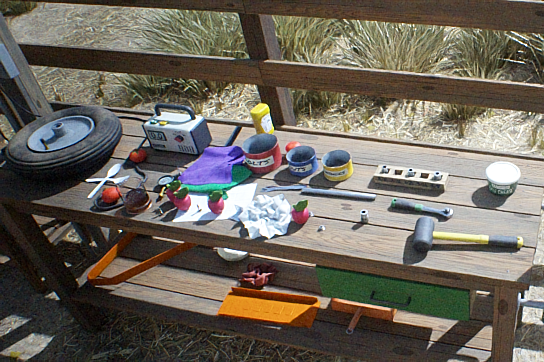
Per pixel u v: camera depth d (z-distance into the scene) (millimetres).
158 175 1892
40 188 1842
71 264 2703
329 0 2327
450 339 2066
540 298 2547
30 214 1996
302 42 4336
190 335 2389
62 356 2295
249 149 1932
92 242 2829
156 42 4182
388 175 1828
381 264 1593
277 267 2344
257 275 2256
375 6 2304
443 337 2073
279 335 2078
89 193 1820
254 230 1669
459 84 2463
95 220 1852
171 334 2392
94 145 1865
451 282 1655
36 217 2688
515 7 2184
